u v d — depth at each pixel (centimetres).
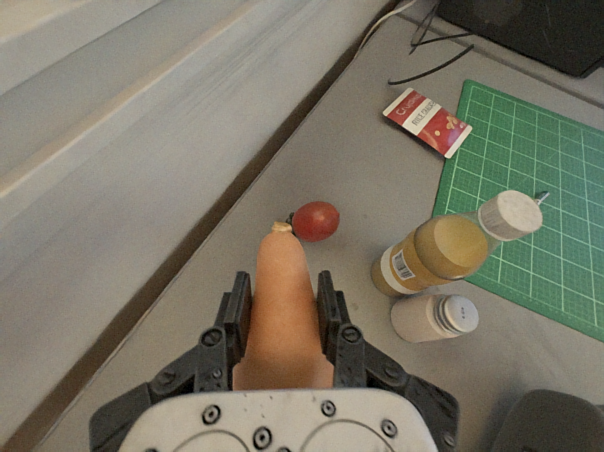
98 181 21.9
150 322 32.0
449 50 63.4
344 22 53.0
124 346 30.6
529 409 28.8
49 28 12.9
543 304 38.8
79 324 29.0
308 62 47.4
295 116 56.0
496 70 62.3
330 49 53.9
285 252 15.7
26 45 12.5
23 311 22.0
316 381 13.9
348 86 53.8
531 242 43.1
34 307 22.7
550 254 42.6
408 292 32.2
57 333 26.8
